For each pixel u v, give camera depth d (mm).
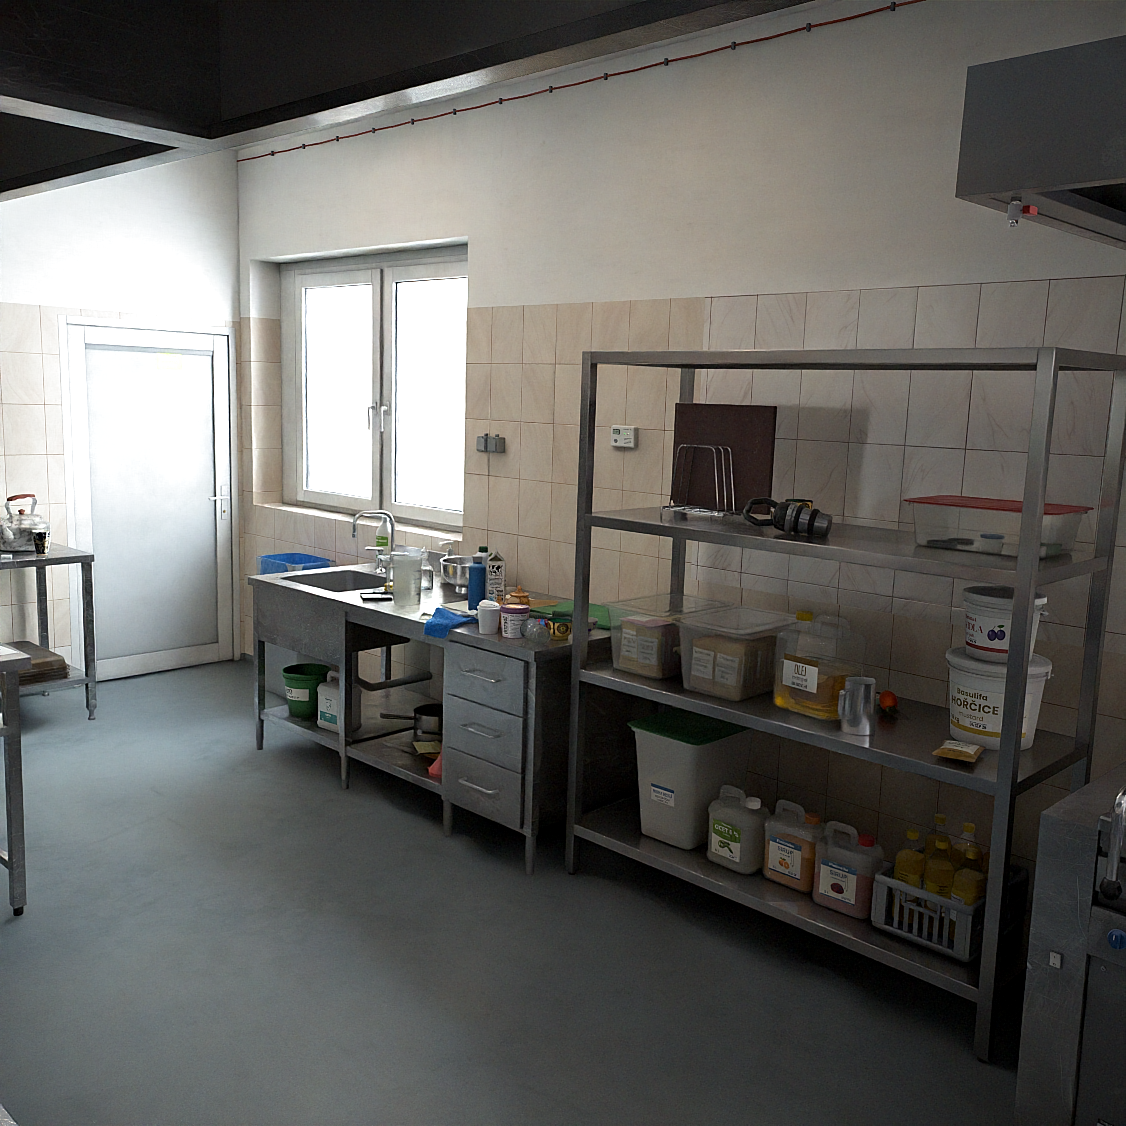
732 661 3584
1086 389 3391
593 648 4122
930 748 3176
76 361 6126
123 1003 3170
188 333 6562
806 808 4224
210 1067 2887
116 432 6349
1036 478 2770
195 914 3698
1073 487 3442
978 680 3164
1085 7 3314
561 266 4869
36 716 5790
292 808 4632
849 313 3916
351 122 5809
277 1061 2918
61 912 3694
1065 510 3064
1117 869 2298
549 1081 2865
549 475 5031
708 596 4459
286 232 6342
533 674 3938
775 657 3747
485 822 4541
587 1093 2822
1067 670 3504
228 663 6980
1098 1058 2443
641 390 4608
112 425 6328
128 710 5935
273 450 6914
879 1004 3282
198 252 6535
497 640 4050
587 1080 2874
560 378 4928
